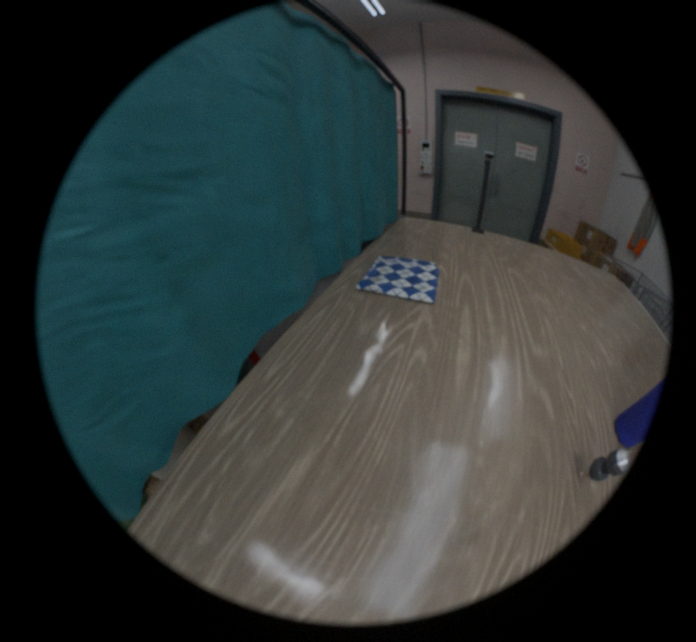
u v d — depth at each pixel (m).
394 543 0.117
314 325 0.383
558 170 1.311
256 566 0.087
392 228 0.812
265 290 0.338
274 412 0.249
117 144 0.062
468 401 0.240
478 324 0.354
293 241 0.353
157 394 0.174
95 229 0.076
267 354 0.332
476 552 0.088
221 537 0.106
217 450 0.197
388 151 0.654
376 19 0.785
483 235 0.757
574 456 0.129
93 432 0.077
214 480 0.163
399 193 2.595
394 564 0.096
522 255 0.604
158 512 0.101
